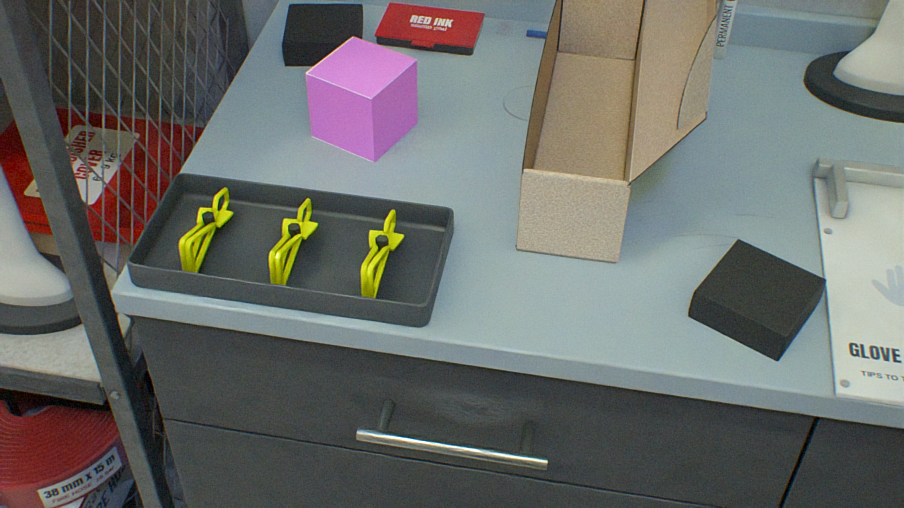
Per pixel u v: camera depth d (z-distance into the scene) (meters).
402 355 0.909
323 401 0.974
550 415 0.928
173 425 1.046
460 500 1.044
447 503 1.052
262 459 1.059
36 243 1.231
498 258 0.935
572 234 0.916
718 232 0.963
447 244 0.922
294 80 1.129
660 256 0.939
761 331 0.843
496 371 0.900
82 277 0.972
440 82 1.129
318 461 1.043
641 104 0.938
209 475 1.097
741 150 1.051
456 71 1.144
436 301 0.896
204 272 0.913
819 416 0.845
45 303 1.139
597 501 1.003
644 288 0.910
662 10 1.022
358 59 1.023
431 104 1.100
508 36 1.196
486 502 1.038
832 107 1.106
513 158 1.037
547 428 0.941
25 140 0.866
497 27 1.210
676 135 0.839
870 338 0.863
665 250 0.945
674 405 0.889
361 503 1.081
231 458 1.068
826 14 1.164
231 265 0.920
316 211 0.970
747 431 0.895
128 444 1.153
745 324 0.849
